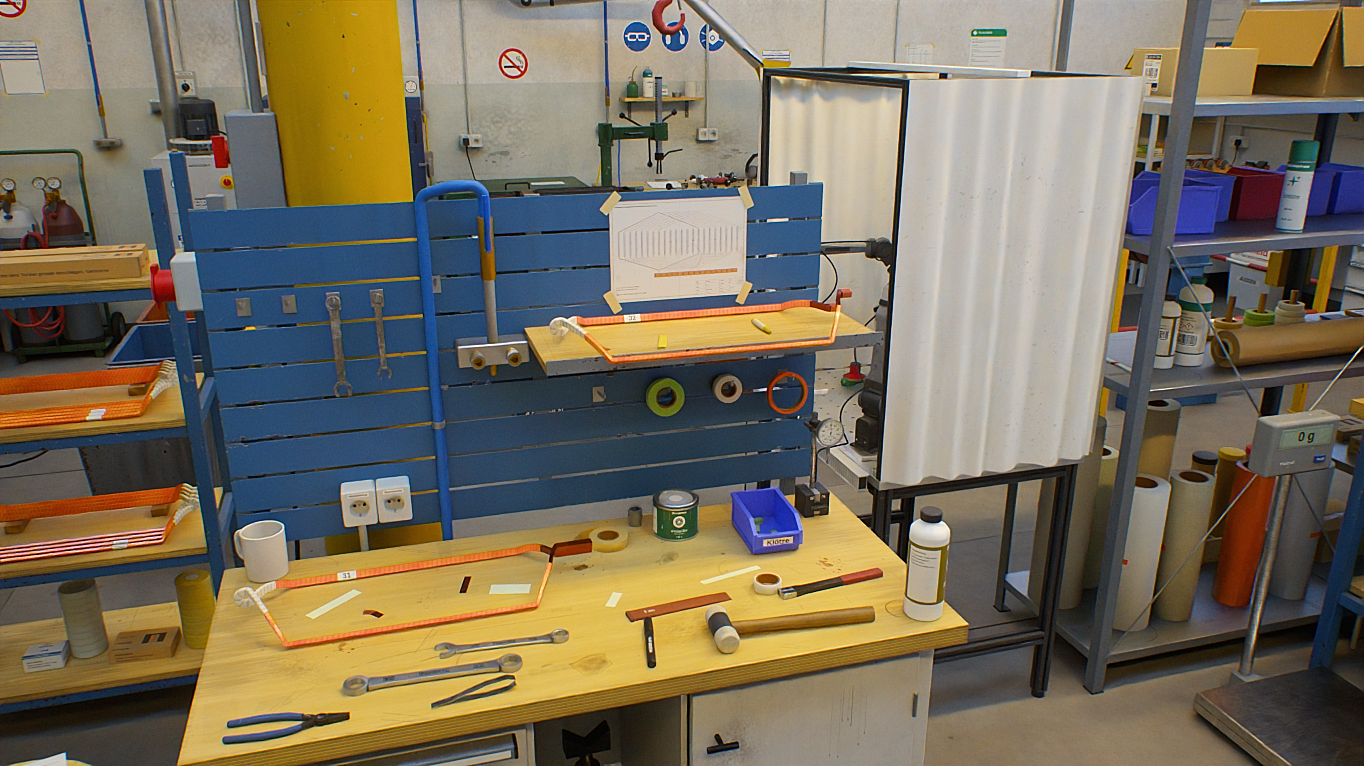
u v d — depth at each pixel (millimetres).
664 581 1980
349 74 2002
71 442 2536
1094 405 2638
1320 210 2953
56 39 5815
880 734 1905
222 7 6001
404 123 2147
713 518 2237
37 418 2556
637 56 6773
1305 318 3224
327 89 1997
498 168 6742
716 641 1747
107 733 2794
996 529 3941
